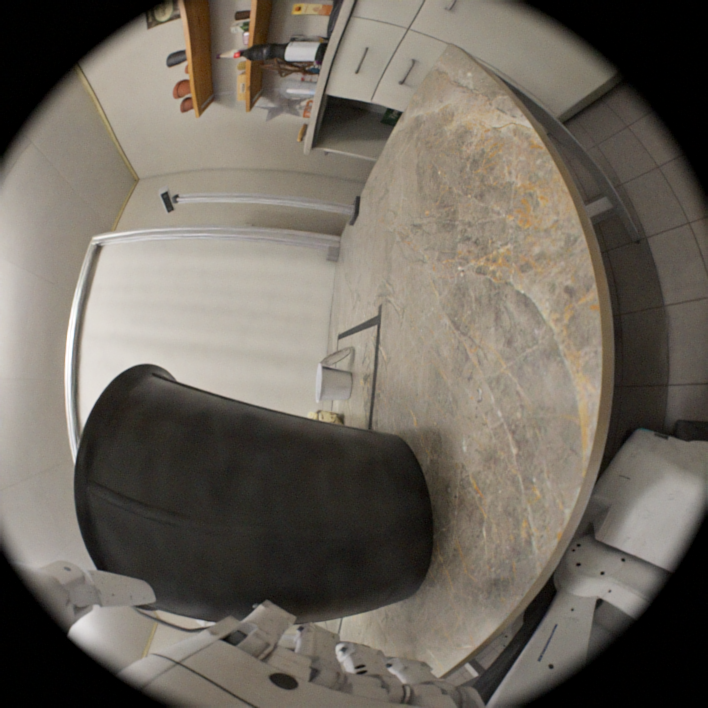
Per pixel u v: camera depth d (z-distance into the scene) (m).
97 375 0.655
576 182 0.458
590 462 0.066
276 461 0.168
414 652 0.103
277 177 1.602
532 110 0.157
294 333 0.829
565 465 0.078
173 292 0.748
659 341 0.235
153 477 0.119
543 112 0.146
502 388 0.132
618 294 0.400
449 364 0.191
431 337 0.222
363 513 0.160
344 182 1.709
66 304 0.929
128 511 0.096
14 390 0.355
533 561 0.070
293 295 0.837
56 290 0.776
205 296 0.774
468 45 0.191
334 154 1.437
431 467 0.193
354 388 0.462
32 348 0.569
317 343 0.842
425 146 0.235
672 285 0.154
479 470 0.138
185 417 0.167
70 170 0.424
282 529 0.135
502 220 0.133
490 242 0.147
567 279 0.088
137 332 0.711
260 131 1.171
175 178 1.422
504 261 0.135
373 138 0.971
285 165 1.556
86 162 0.544
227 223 1.513
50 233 0.526
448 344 0.195
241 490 0.141
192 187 1.457
